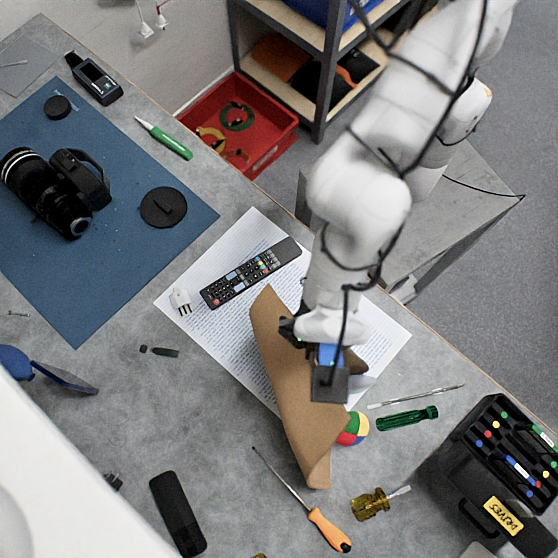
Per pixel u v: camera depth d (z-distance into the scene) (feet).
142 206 3.367
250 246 3.323
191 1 5.467
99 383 3.030
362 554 2.742
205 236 3.347
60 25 4.349
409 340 3.136
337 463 2.900
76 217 3.125
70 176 3.154
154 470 2.876
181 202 3.378
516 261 6.474
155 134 3.533
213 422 2.965
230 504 2.823
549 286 6.369
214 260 3.288
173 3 5.276
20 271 3.244
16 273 3.240
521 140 7.073
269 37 6.853
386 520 2.802
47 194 3.109
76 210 3.109
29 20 3.962
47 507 1.196
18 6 3.854
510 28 7.792
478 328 6.183
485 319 6.221
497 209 3.432
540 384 5.966
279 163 6.898
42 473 1.222
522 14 7.916
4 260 3.268
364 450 2.924
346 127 1.485
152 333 3.132
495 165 6.930
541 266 6.456
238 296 3.211
